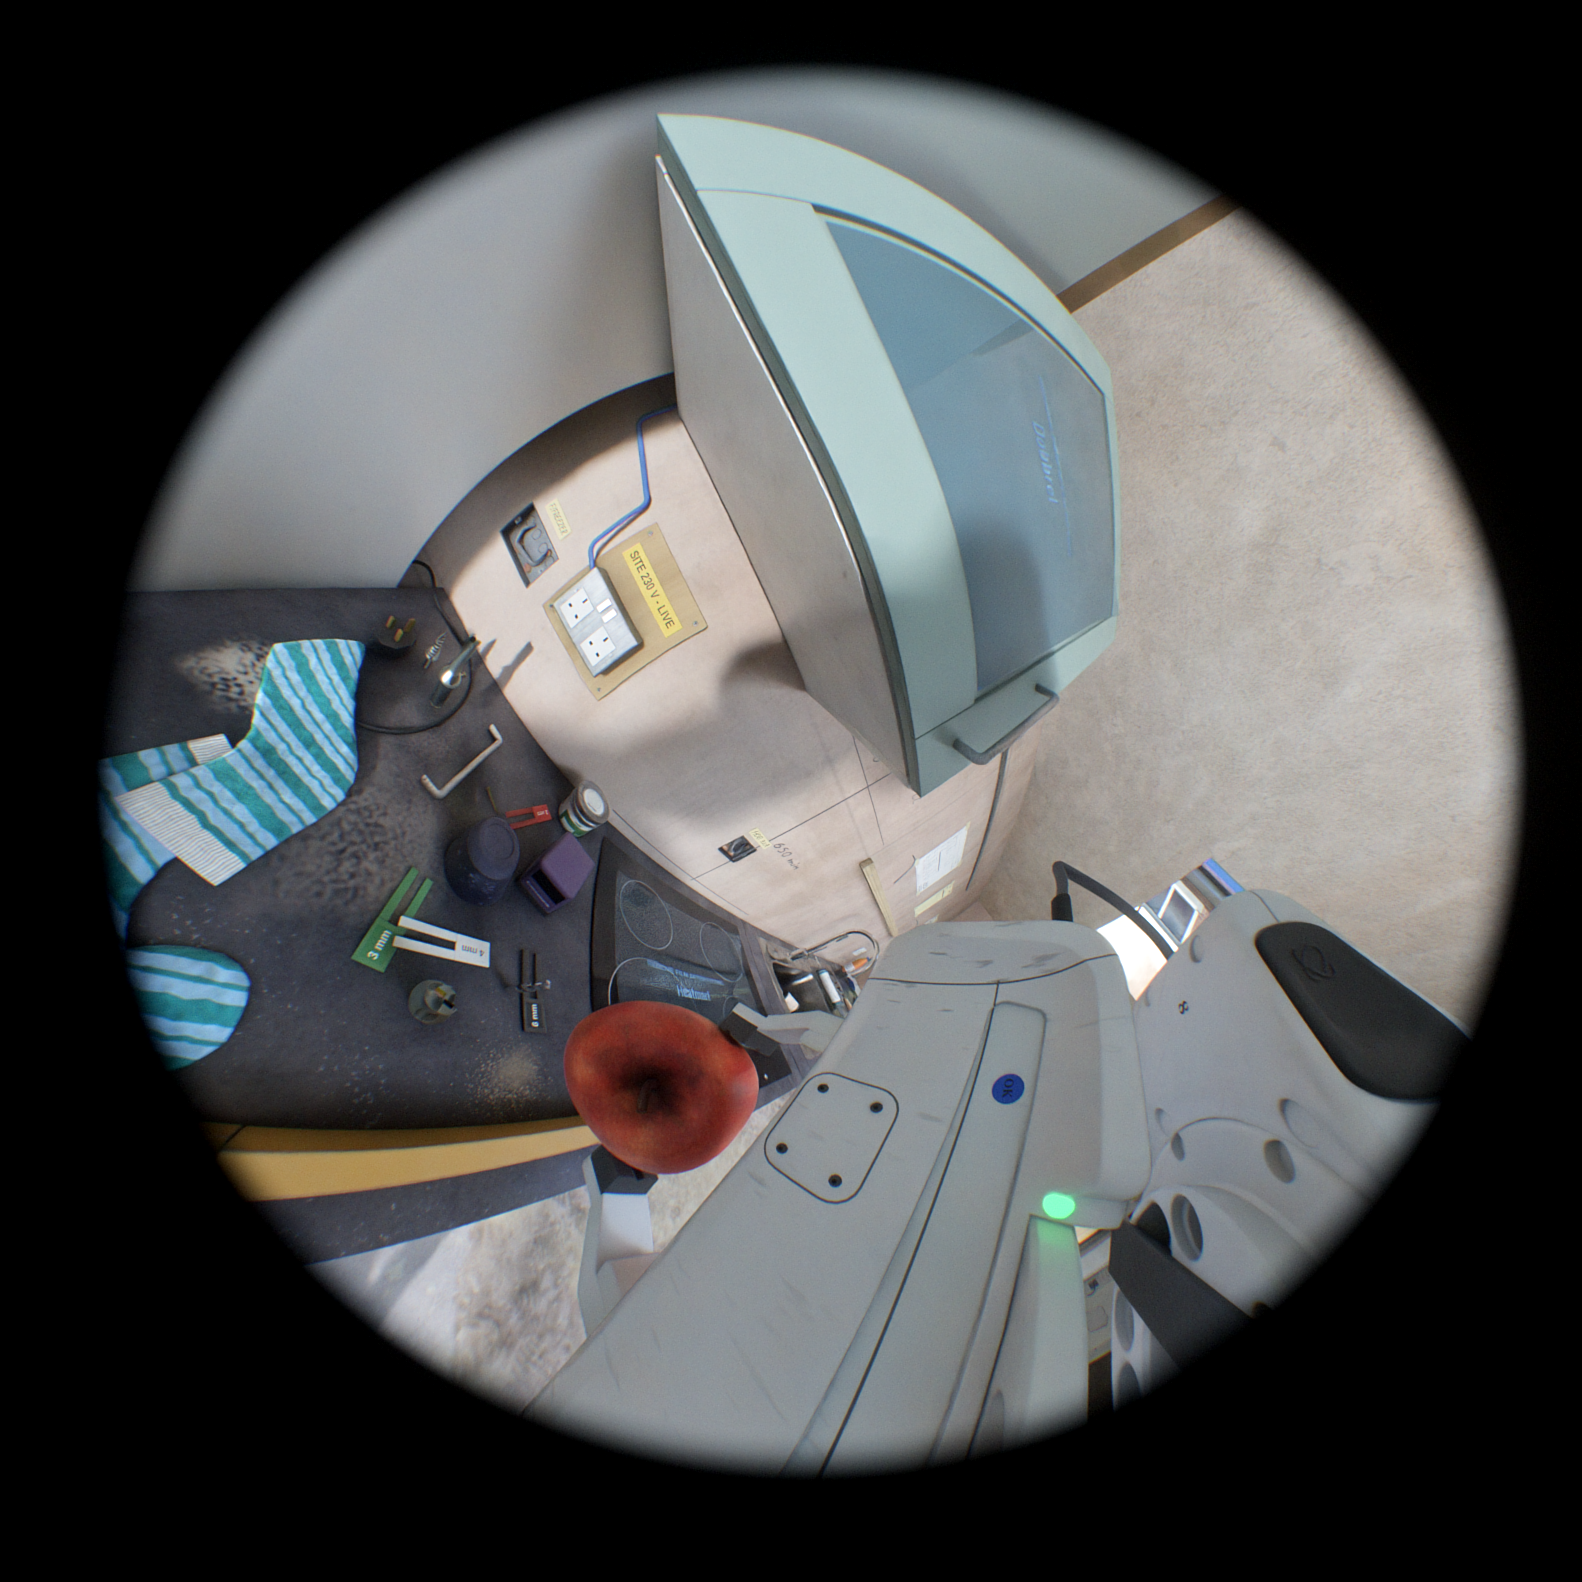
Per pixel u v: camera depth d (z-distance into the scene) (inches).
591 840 15.67
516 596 7.40
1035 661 9.13
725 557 12.65
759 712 19.56
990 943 2.12
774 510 6.57
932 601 5.95
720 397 2.55
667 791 20.08
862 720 12.00
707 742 19.29
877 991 2.34
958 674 7.64
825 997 40.46
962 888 69.86
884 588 5.41
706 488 9.18
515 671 9.90
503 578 6.13
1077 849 37.13
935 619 6.30
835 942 53.03
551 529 6.28
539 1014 4.10
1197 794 9.66
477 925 3.95
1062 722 32.87
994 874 78.19
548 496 4.75
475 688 7.20
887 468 3.39
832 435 2.62
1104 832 28.86
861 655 8.51
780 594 12.13
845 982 59.91
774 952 34.92
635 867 19.24
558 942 8.01
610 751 16.46
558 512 5.80
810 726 21.73
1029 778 47.16
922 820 35.89
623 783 18.15
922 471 3.50
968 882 68.29
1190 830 10.82
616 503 7.46
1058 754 36.58
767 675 18.25
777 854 28.71
